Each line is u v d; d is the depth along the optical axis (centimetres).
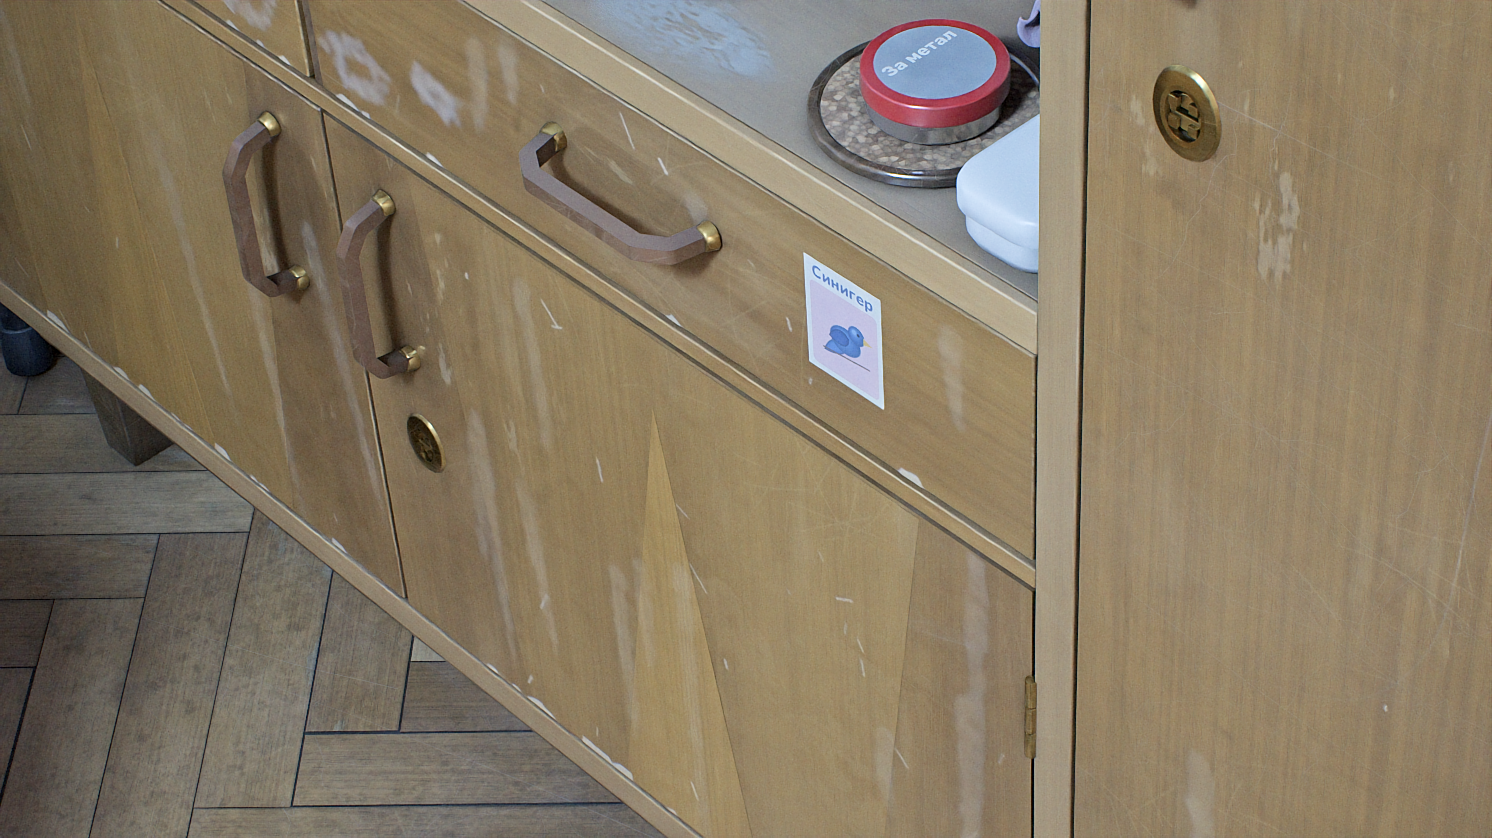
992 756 135.7
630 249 130.7
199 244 170.9
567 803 185.4
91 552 202.5
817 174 123.8
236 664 194.7
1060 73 109.1
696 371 138.0
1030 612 127.8
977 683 133.6
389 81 145.7
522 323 147.8
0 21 175.9
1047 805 134.1
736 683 149.9
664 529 147.5
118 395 190.8
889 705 140.1
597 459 149.0
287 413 173.5
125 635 197.0
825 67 127.6
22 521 204.9
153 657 195.5
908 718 139.4
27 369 213.9
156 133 167.8
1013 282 118.5
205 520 204.0
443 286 151.9
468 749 188.7
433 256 151.1
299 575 200.0
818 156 124.6
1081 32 107.1
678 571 148.6
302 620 197.1
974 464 125.4
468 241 147.7
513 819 184.6
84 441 210.1
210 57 158.3
